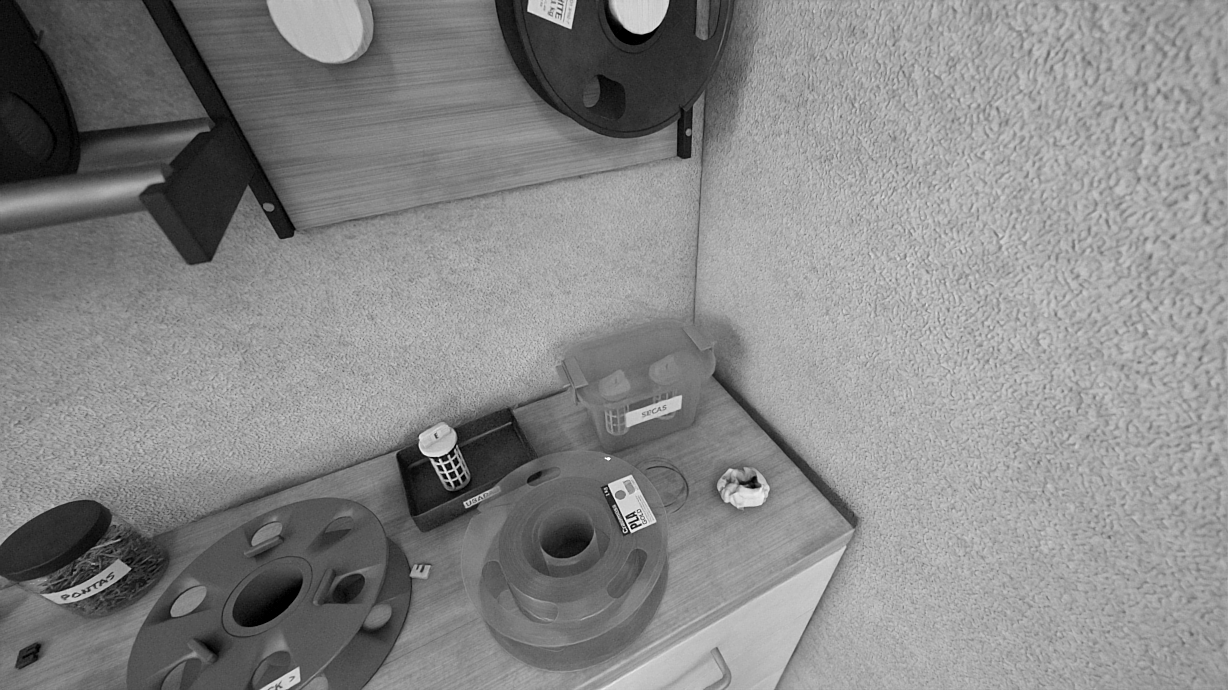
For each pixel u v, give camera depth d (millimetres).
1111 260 265
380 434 626
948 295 359
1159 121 232
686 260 692
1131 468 288
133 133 313
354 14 297
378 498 562
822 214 448
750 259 575
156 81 355
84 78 339
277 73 368
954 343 367
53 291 397
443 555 504
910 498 459
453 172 465
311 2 285
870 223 402
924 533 457
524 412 664
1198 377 248
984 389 357
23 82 274
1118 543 307
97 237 390
